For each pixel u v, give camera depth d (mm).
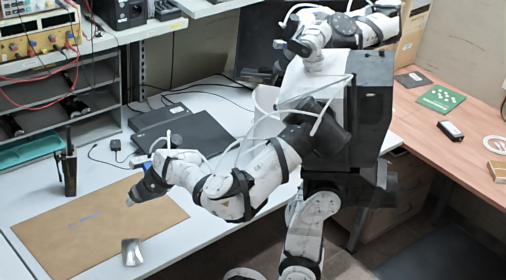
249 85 2869
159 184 1765
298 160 1529
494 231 3204
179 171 1645
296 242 2073
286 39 2125
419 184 2997
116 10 2031
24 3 1791
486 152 2674
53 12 1865
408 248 3166
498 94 2923
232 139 2496
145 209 2170
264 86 2403
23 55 1879
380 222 3032
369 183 1851
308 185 1942
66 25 1914
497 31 2826
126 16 2068
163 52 2771
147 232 2087
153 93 2866
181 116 2567
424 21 3047
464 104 2954
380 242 3184
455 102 2938
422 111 2874
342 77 1667
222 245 3056
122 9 2043
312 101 1540
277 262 3007
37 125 2254
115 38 2035
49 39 1892
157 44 2724
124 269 1963
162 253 2028
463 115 2880
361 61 1725
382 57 1733
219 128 2534
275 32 2567
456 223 3354
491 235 3218
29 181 2230
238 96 2789
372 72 1674
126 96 2701
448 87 3061
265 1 2469
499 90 2913
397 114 2836
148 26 2135
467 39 2946
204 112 2594
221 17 2885
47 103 2332
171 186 1783
